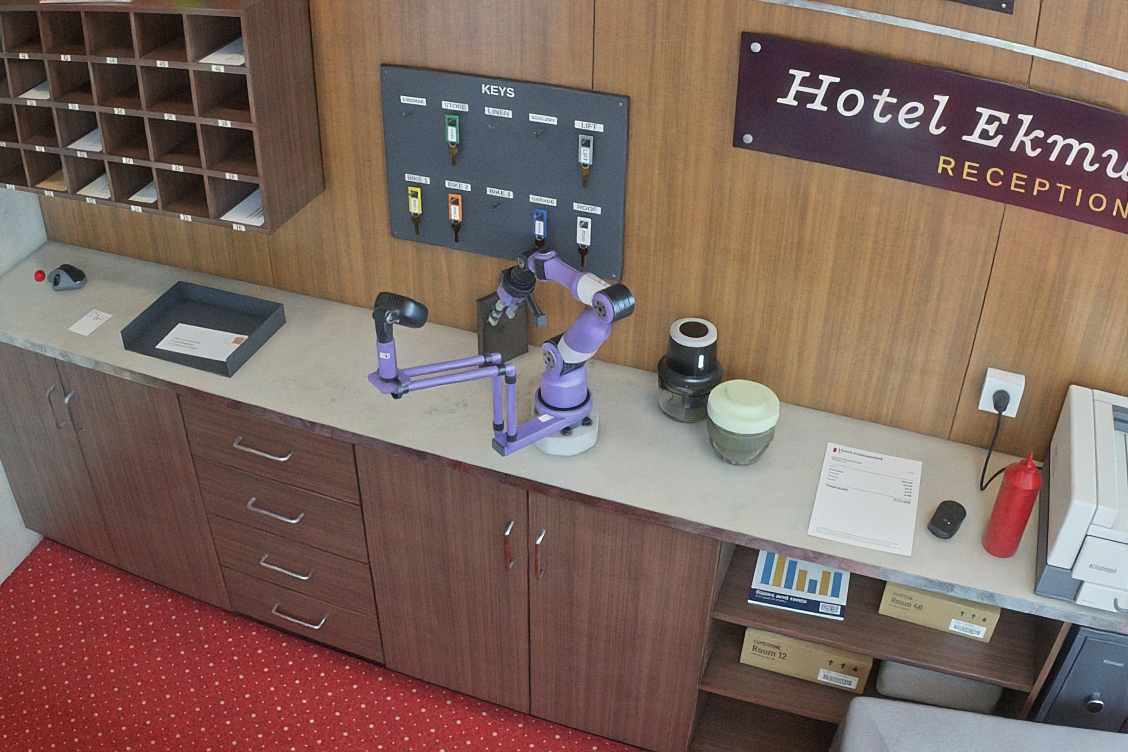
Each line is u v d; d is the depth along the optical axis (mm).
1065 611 1934
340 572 2684
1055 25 1764
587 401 2287
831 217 2163
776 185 2169
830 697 2423
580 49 2156
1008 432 2275
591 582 2370
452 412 2422
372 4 2261
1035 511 2157
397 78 2327
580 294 2069
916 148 1981
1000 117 1879
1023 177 1925
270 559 2769
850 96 1975
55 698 2811
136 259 2969
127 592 3158
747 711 2721
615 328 2512
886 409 2364
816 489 2223
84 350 2609
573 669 2565
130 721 2770
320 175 2550
